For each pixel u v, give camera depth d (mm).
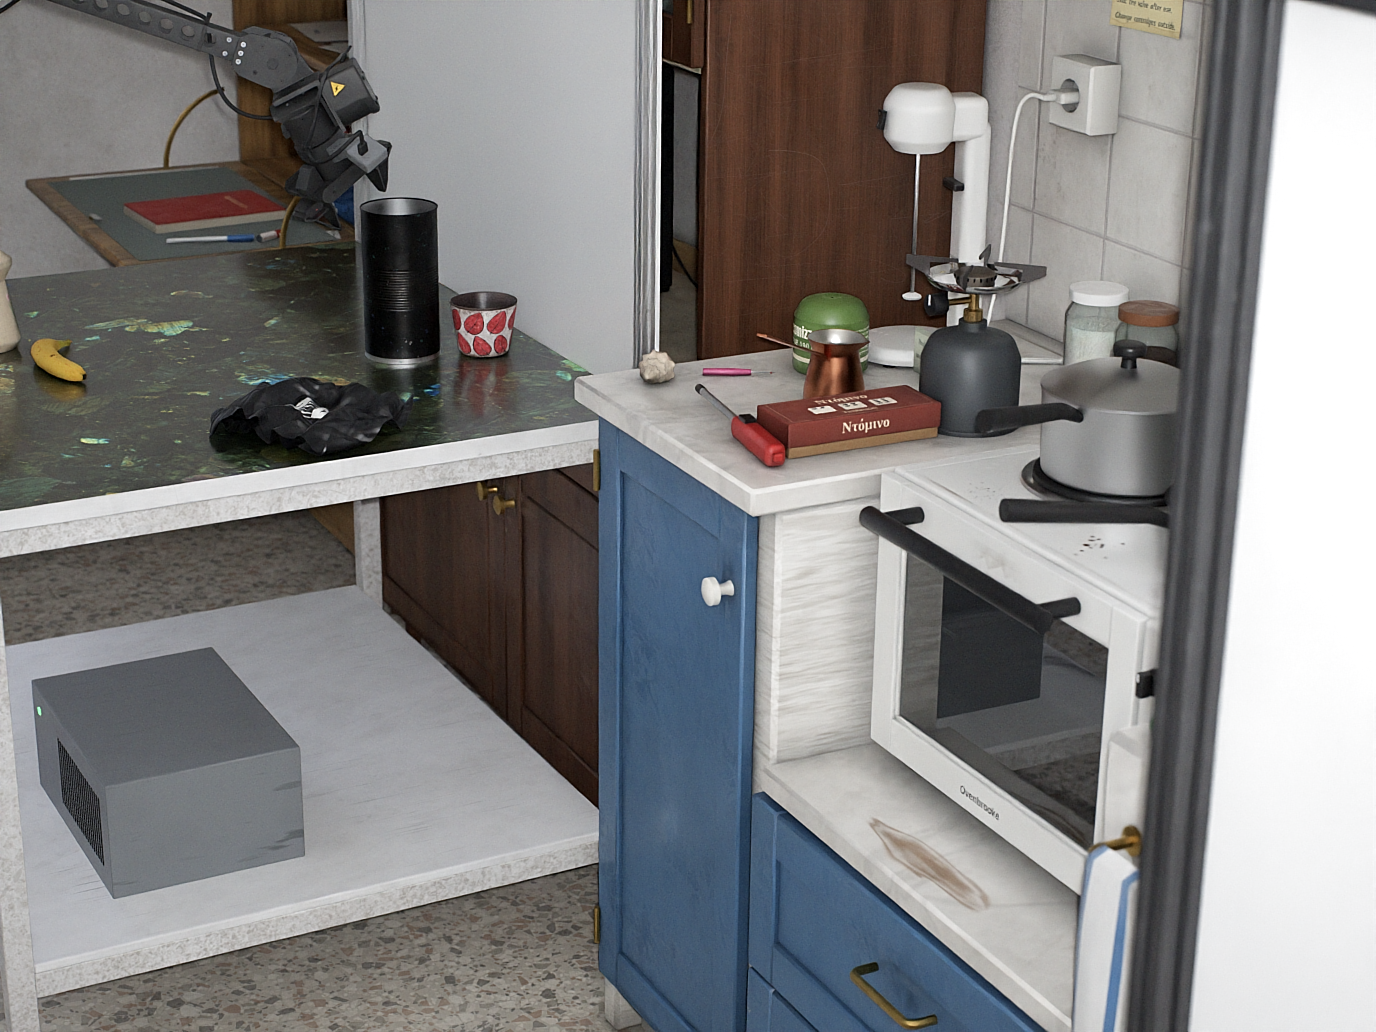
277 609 3915
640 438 2761
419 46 3540
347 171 3076
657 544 2815
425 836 3199
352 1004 3240
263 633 3823
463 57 3405
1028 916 2357
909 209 3148
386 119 3699
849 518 2610
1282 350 1399
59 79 4823
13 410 3018
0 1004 3229
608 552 2925
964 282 2641
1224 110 1368
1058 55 2924
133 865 3031
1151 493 2448
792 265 3094
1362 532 1358
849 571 2632
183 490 2779
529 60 3214
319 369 3195
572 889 3538
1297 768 1440
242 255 3747
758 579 2629
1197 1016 1567
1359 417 1347
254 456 2866
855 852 2492
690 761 2821
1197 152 2772
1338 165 1334
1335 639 1392
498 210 3378
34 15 4763
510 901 3503
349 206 4328
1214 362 1410
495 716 3547
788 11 2978
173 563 4717
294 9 4776
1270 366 1410
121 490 2751
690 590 2754
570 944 3392
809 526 2589
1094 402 2429
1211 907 1537
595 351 3171
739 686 2663
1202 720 1499
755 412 2784
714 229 3026
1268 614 1444
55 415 3001
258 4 4741
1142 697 2172
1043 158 3040
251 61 3008
